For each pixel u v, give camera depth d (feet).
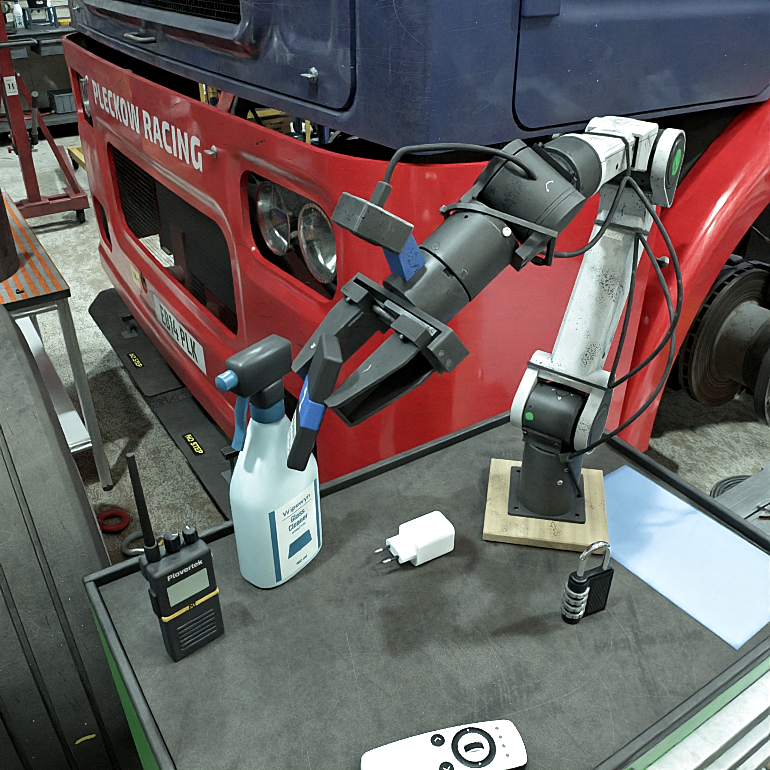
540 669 2.310
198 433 7.242
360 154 9.305
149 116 5.981
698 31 4.329
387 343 1.739
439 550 2.687
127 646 2.377
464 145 1.734
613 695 2.227
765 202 5.066
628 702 2.205
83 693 3.711
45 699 3.633
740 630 2.425
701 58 4.448
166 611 2.203
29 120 21.110
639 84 4.257
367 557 2.725
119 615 2.485
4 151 20.447
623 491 3.035
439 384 4.410
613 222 2.601
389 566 2.687
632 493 3.024
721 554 2.725
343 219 1.684
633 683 2.262
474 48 3.537
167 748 2.077
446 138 3.687
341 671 2.304
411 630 2.441
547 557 2.724
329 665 2.323
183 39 5.412
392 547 2.663
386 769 1.962
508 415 3.449
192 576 2.214
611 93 4.166
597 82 4.070
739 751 2.477
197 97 10.405
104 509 7.822
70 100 21.685
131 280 8.362
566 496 2.787
